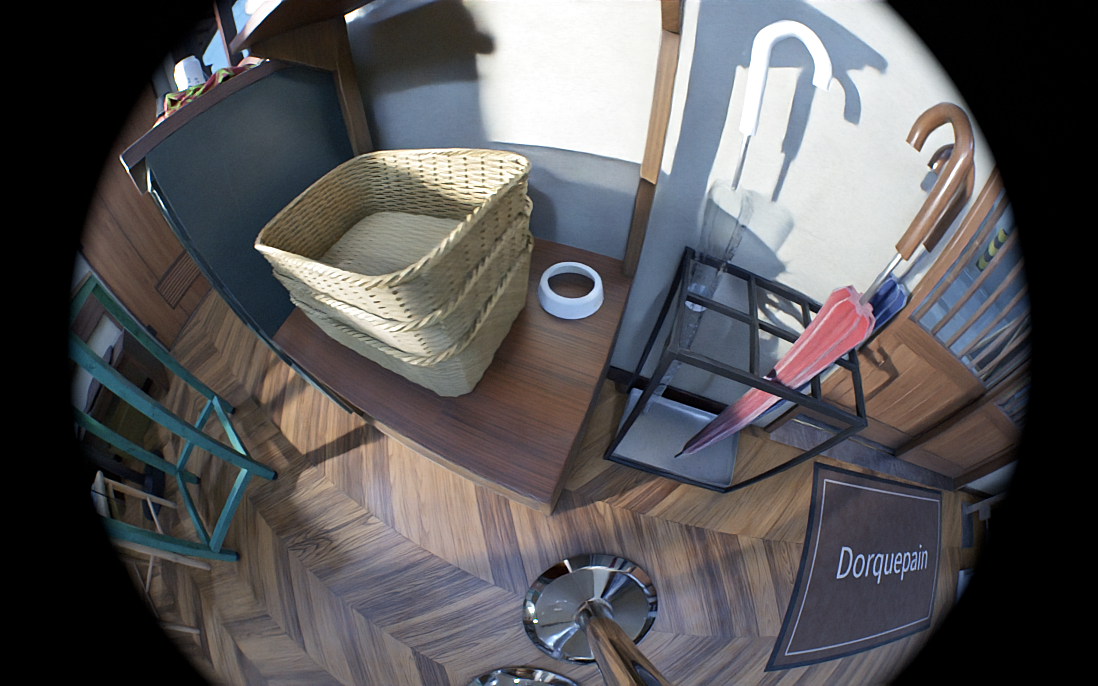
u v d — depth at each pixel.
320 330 0.432
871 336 0.384
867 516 0.541
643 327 0.678
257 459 0.683
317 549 0.564
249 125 0.229
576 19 0.235
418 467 0.738
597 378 0.390
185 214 0.190
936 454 0.477
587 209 0.499
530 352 0.410
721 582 0.546
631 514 0.677
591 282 0.480
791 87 0.195
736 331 0.567
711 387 0.743
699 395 0.790
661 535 0.641
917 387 0.441
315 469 0.701
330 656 0.367
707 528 0.639
